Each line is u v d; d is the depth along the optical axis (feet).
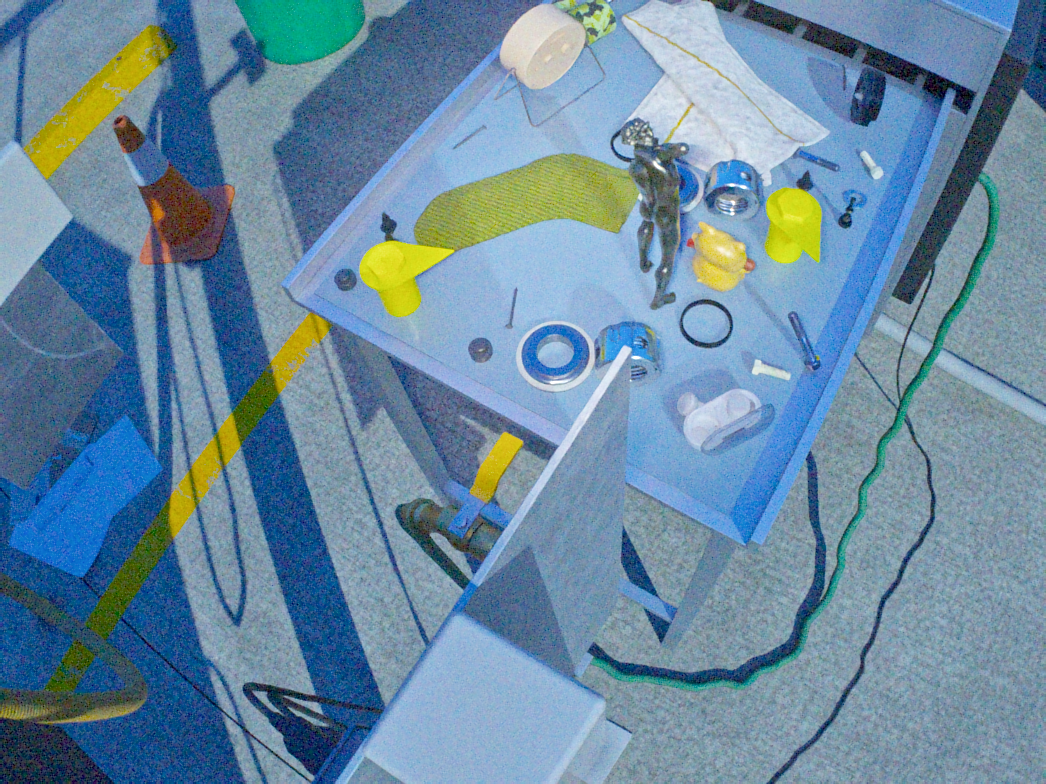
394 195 2.977
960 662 4.702
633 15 3.296
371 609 5.270
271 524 5.608
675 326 2.602
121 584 5.456
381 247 2.539
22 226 0.886
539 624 1.843
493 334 2.646
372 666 5.087
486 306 2.699
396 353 2.656
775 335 2.556
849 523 4.962
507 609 1.451
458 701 1.052
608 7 3.151
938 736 4.493
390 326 2.696
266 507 5.672
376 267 2.504
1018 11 2.834
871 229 2.731
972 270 3.762
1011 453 5.335
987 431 5.437
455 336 2.655
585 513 1.680
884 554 5.119
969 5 2.594
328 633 5.211
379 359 3.323
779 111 2.995
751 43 3.222
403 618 5.226
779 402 2.448
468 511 2.186
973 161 3.297
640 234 2.544
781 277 2.656
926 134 2.932
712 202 2.699
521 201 2.855
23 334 0.991
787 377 2.459
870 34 2.993
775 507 2.229
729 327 2.570
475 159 3.012
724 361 2.529
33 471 1.109
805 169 2.868
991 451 5.362
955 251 6.186
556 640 2.237
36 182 0.876
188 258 6.786
